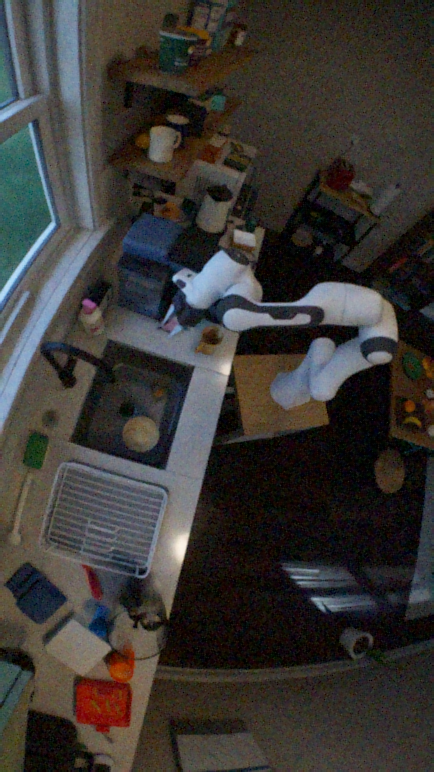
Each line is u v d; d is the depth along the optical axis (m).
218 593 1.610
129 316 1.007
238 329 0.648
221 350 1.076
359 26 0.790
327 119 1.477
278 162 1.941
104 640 0.647
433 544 2.208
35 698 0.525
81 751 0.456
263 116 1.576
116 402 1.113
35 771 0.283
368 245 2.508
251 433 1.213
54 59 0.294
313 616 1.720
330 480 2.067
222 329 1.103
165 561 0.813
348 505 2.054
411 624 1.909
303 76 1.214
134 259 0.773
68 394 0.870
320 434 2.149
